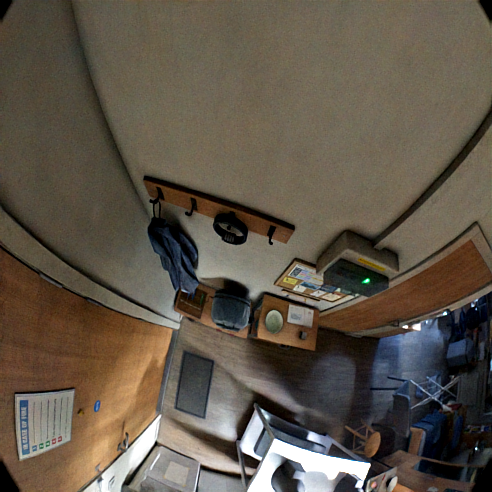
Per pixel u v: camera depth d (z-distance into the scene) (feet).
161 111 1.304
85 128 1.168
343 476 2.666
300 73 0.879
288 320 4.257
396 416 4.112
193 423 5.191
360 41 0.599
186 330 6.386
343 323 5.508
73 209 1.262
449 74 0.375
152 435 4.320
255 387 5.978
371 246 1.816
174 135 1.495
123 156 1.854
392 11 0.381
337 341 6.883
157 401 4.733
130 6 0.605
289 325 4.248
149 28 0.755
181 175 1.921
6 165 0.396
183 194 2.084
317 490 2.546
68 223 1.219
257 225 2.185
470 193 0.737
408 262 1.886
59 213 1.077
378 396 6.014
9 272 0.520
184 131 1.441
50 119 0.725
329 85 0.871
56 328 1.090
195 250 3.432
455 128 0.553
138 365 3.260
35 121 0.577
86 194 1.417
